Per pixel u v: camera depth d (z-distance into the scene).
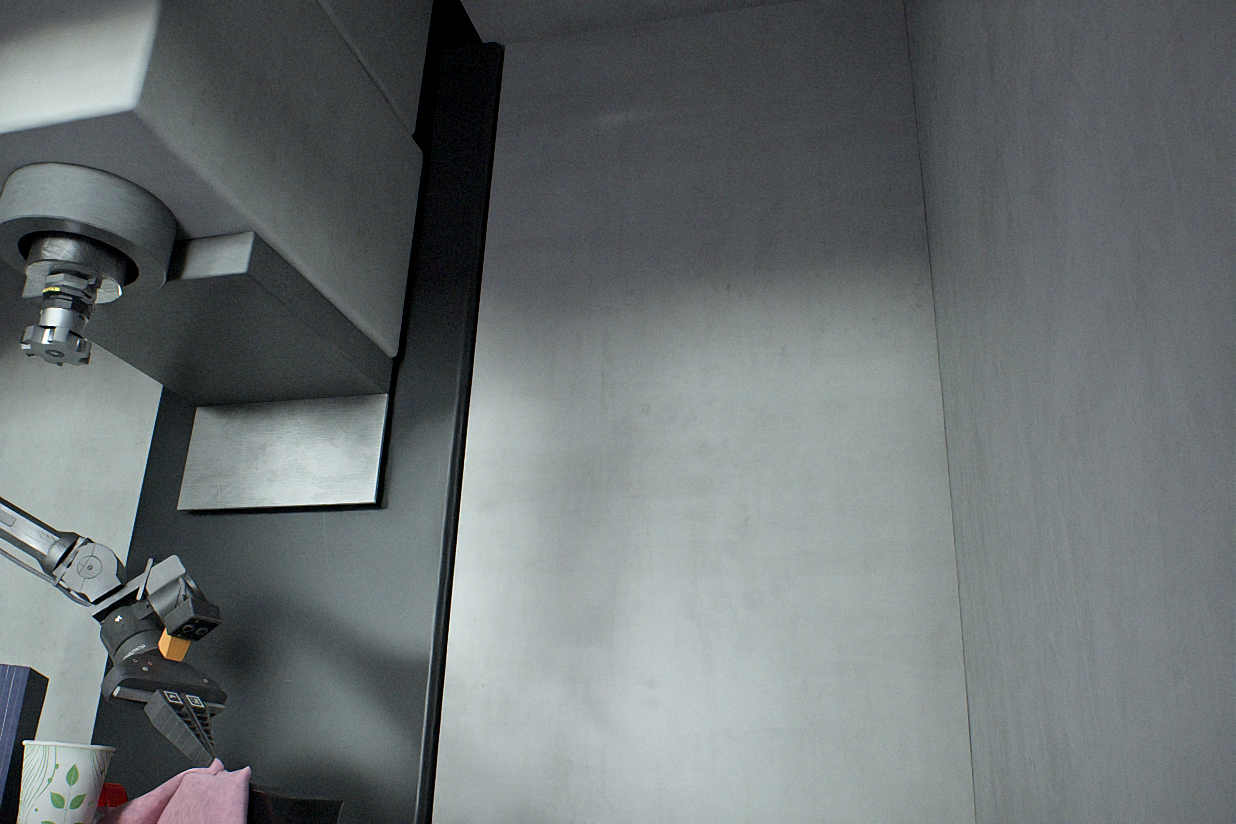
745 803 1.341
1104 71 0.408
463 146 1.842
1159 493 0.369
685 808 1.357
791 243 1.632
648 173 1.749
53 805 0.873
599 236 1.726
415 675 1.495
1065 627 0.578
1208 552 0.316
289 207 1.374
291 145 1.386
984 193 0.833
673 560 1.488
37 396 1.907
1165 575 0.366
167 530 1.695
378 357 1.625
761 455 1.514
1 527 1.115
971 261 0.969
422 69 1.829
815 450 1.497
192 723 1.034
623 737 1.412
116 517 1.759
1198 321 0.313
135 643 1.086
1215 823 0.319
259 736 1.519
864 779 1.317
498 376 1.674
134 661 1.045
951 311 1.233
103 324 1.440
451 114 1.878
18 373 1.942
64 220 1.157
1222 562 0.303
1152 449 0.375
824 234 1.624
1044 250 0.575
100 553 1.126
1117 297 0.414
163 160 1.169
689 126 1.765
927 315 1.531
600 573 1.508
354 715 1.495
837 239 1.615
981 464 0.993
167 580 1.147
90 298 1.226
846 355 1.539
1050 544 0.615
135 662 1.045
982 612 1.063
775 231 1.647
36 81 1.129
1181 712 0.353
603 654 1.462
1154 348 0.364
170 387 1.655
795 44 1.775
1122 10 0.373
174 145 1.148
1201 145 0.298
